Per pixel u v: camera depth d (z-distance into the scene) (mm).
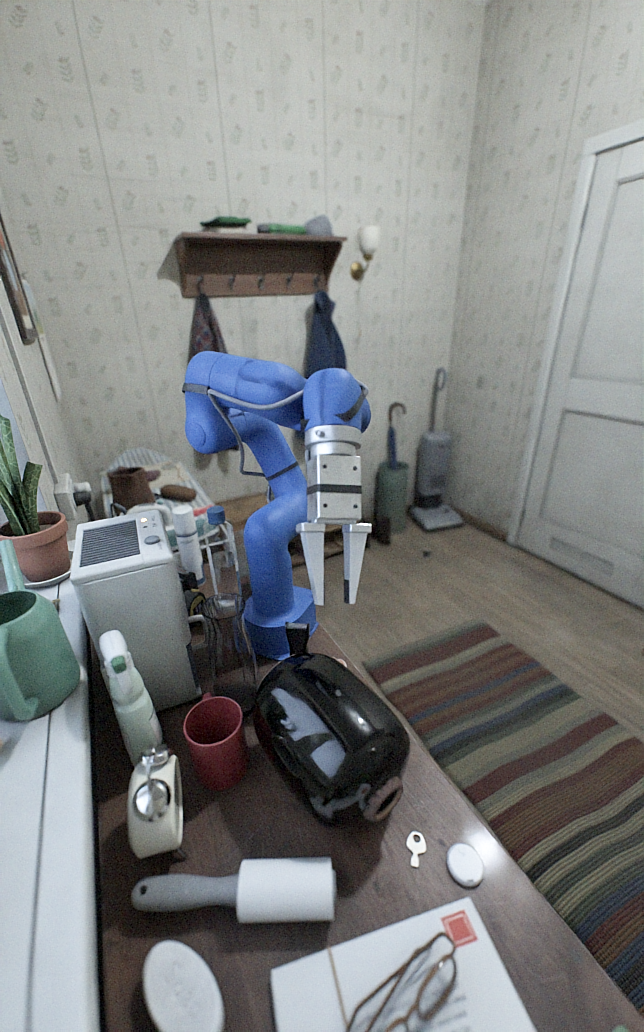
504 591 2385
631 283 1911
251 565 762
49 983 309
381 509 3025
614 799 1363
